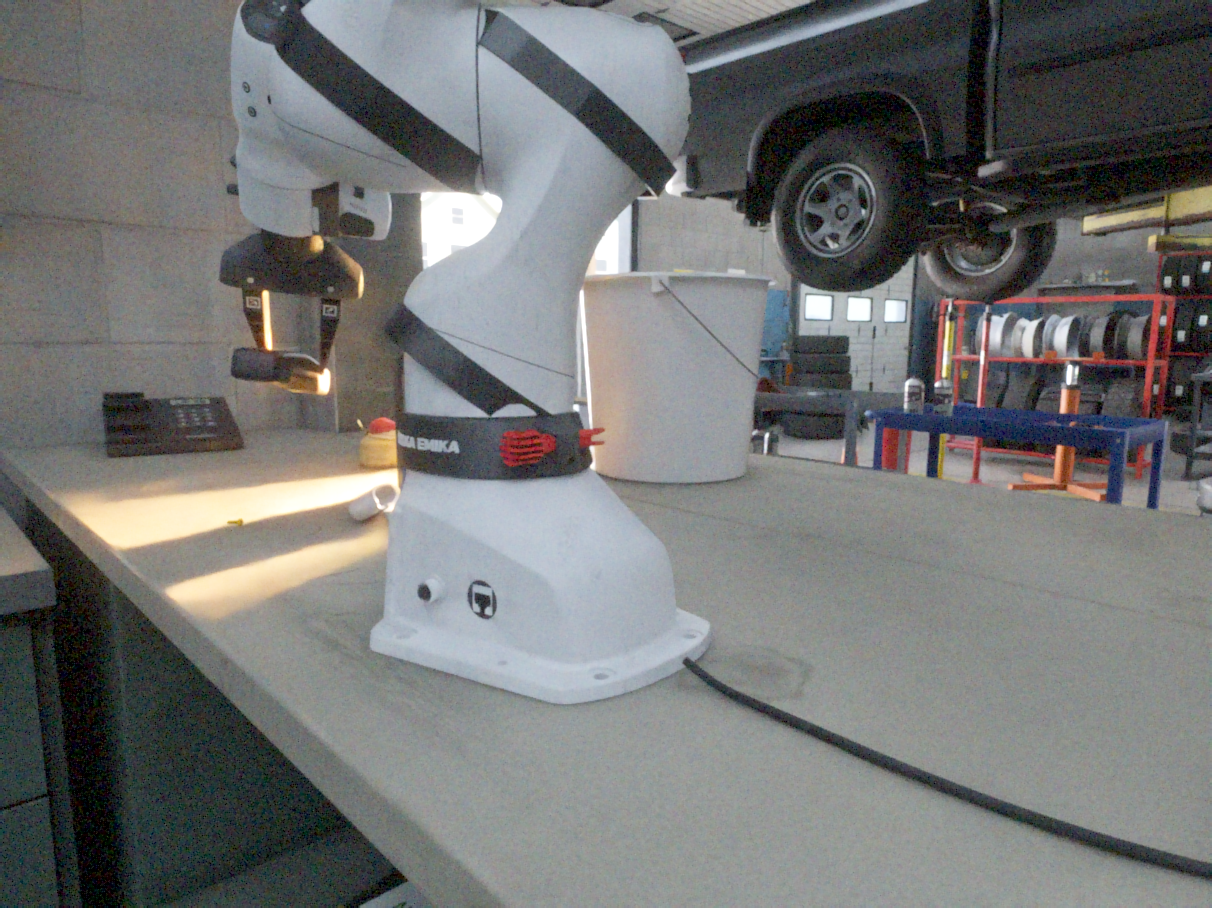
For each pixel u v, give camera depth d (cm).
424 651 46.4
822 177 411.6
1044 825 31.3
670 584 49.5
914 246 395.4
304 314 157.6
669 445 101.9
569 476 49.5
